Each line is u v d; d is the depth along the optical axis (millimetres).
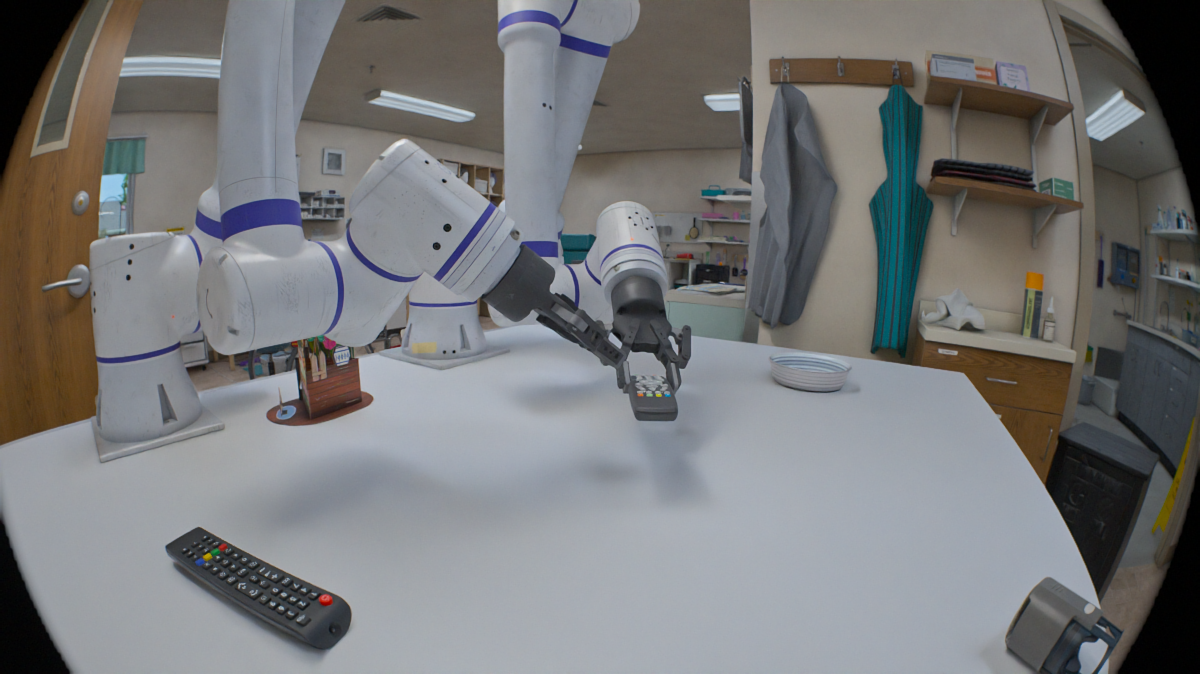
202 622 248
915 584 335
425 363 1019
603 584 368
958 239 1280
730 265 6331
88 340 803
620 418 757
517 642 298
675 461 605
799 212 1533
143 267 486
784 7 1409
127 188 2866
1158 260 2188
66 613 160
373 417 708
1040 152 1057
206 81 2649
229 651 232
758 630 309
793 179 1516
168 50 1896
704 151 6233
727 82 3528
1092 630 150
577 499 506
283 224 400
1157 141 1302
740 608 335
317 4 512
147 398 504
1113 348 3014
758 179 1592
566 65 868
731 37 2648
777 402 849
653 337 673
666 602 346
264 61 369
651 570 387
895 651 265
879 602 322
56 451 398
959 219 1267
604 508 489
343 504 456
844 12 1307
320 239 4801
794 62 1428
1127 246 2668
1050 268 1114
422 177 448
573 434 687
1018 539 364
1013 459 556
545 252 785
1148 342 2063
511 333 1431
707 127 5087
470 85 3801
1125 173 2519
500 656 284
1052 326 1053
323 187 4710
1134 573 855
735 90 3706
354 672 249
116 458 442
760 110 1541
